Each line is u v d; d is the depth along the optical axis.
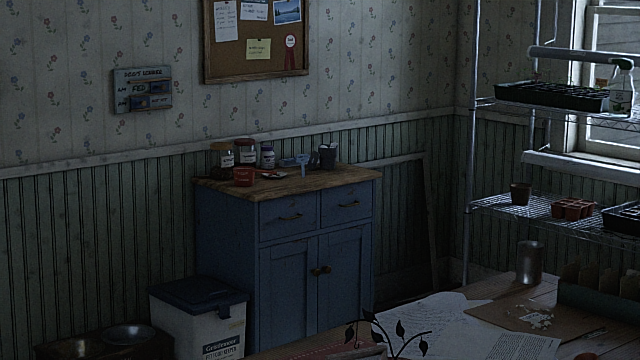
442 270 5.046
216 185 3.753
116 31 3.573
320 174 3.948
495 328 2.438
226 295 3.624
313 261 3.859
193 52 3.813
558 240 4.527
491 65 4.694
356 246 4.019
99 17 3.518
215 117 3.937
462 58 4.826
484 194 4.828
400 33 4.566
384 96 4.566
